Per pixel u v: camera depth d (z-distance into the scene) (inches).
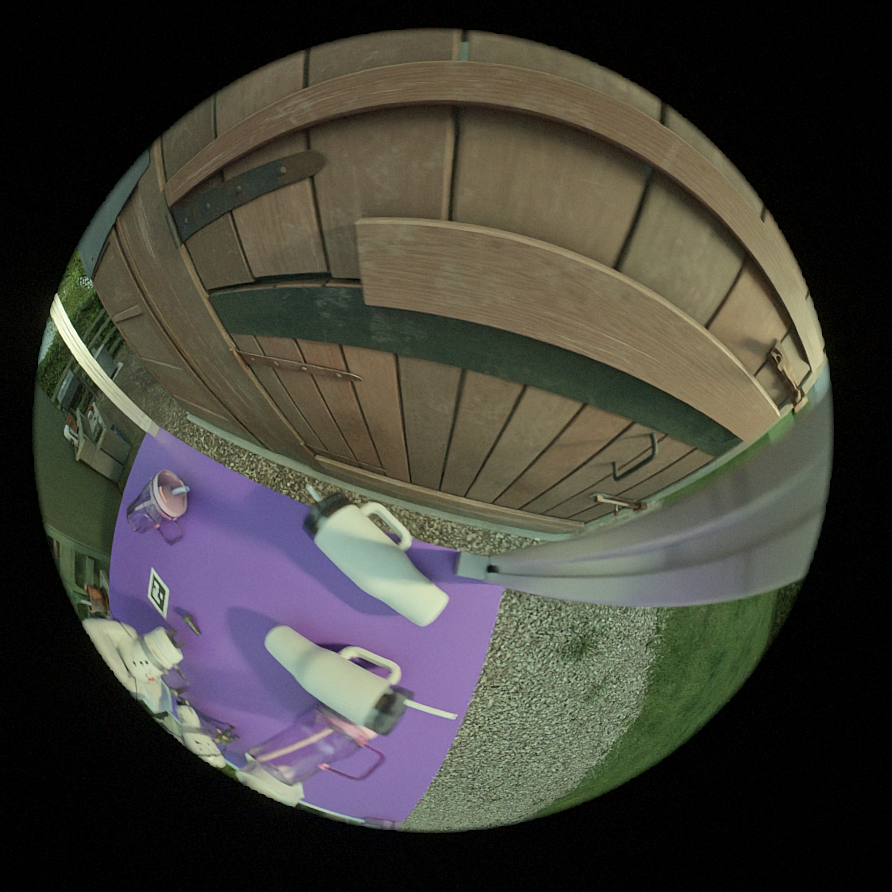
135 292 12.23
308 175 6.28
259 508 14.35
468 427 21.51
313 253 10.45
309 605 11.70
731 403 8.02
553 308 9.48
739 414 8.07
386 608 12.11
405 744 6.79
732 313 5.02
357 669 8.22
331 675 7.27
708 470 15.14
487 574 11.84
